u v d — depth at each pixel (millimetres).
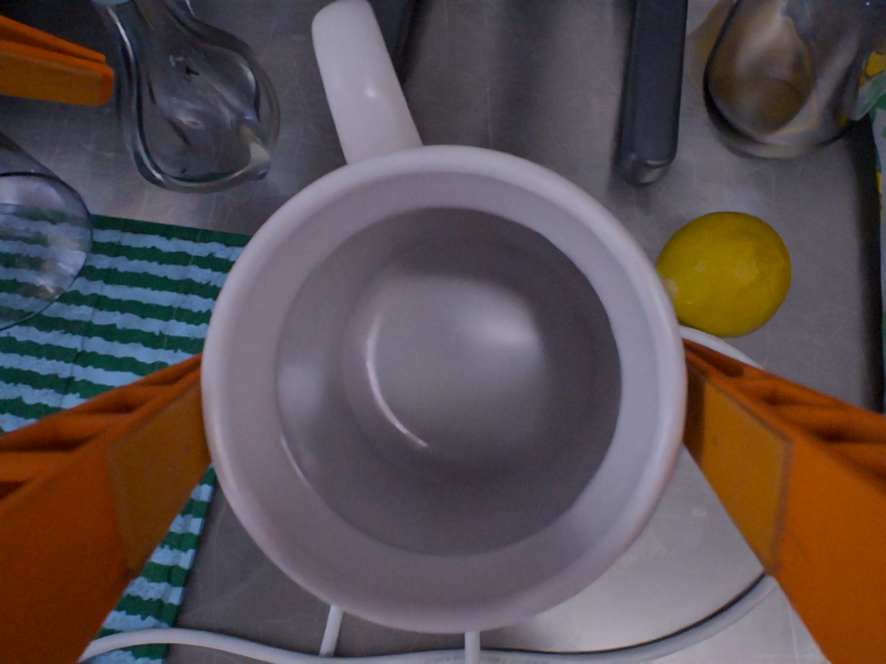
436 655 267
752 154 341
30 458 65
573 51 369
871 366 302
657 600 275
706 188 336
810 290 315
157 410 80
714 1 375
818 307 312
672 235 329
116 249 338
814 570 63
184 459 86
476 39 375
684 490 288
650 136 316
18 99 379
